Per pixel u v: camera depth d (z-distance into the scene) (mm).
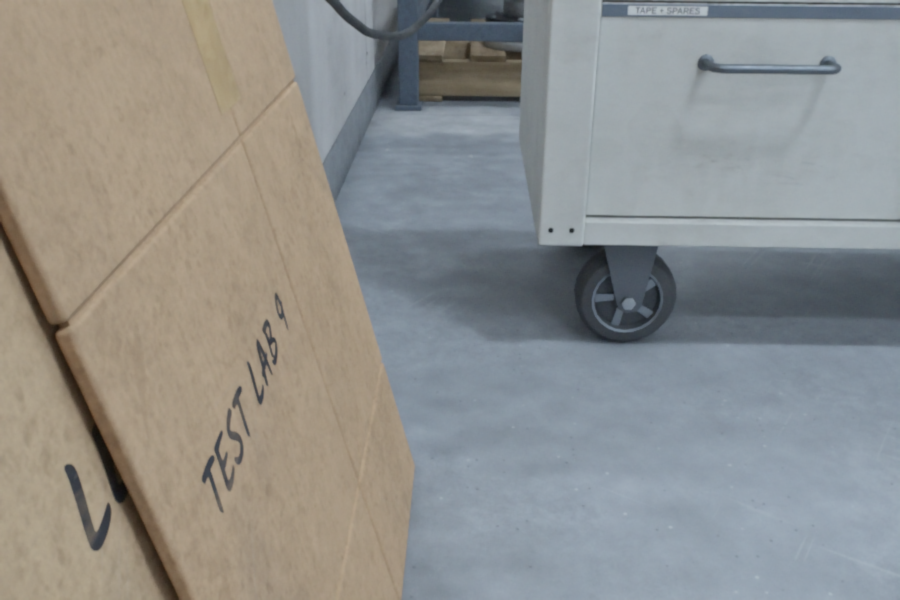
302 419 569
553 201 1011
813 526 823
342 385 684
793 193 1019
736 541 804
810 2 933
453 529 816
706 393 1039
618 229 1030
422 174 1821
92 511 338
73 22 374
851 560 782
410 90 2323
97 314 345
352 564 613
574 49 940
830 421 986
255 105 608
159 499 363
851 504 853
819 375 1080
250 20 639
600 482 882
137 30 438
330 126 1615
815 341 1161
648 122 989
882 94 970
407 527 806
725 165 1007
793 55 955
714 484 880
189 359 419
